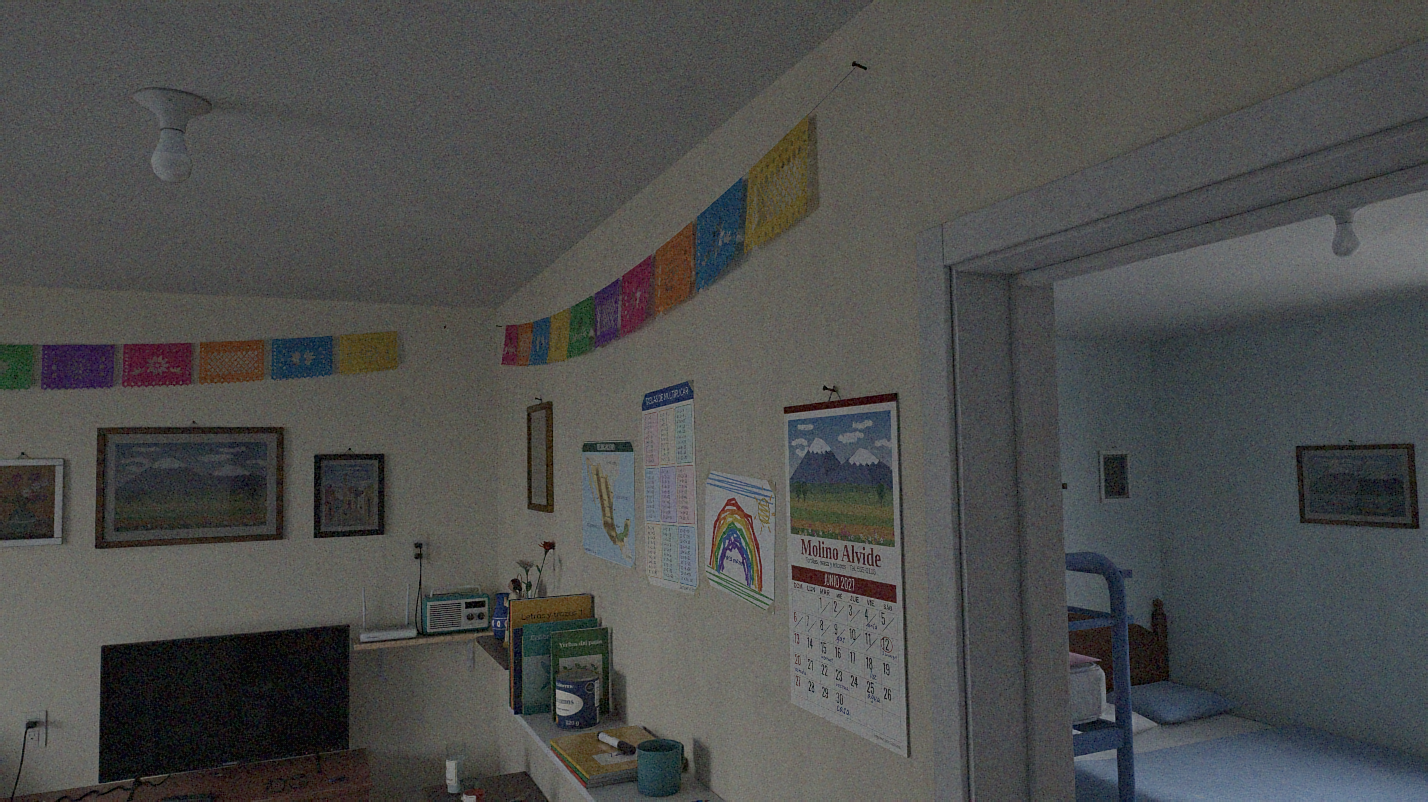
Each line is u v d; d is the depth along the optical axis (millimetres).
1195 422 4837
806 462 1387
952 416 1076
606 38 1333
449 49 1358
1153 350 5078
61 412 3017
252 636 3062
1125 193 844
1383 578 3993
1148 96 836
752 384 1566
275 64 1397
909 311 1163
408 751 3390
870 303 1242
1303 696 4309
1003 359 1103
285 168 1880
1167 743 4075
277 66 1404
